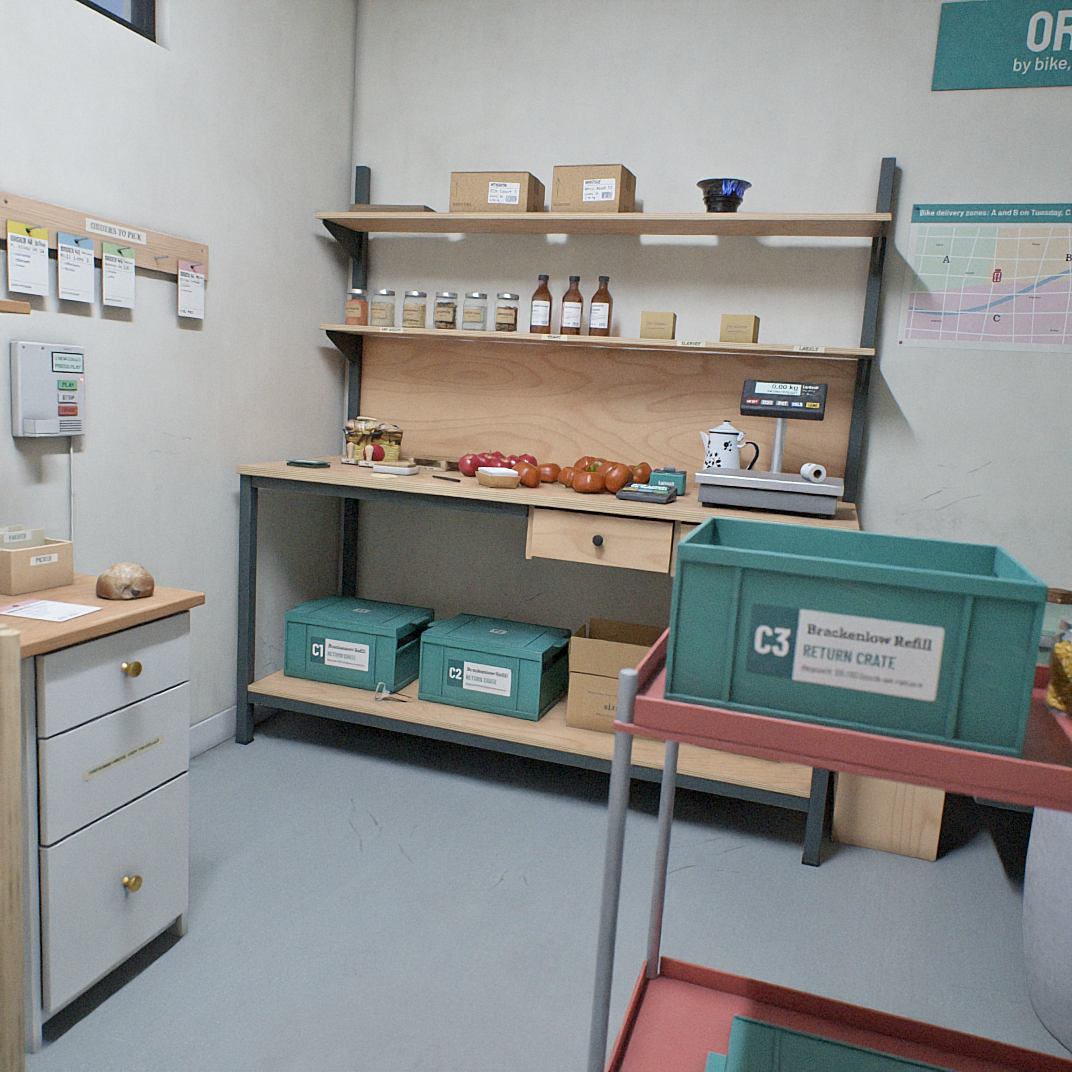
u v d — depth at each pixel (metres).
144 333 2.408
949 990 1.891
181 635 1.768
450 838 2.390
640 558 2.415
